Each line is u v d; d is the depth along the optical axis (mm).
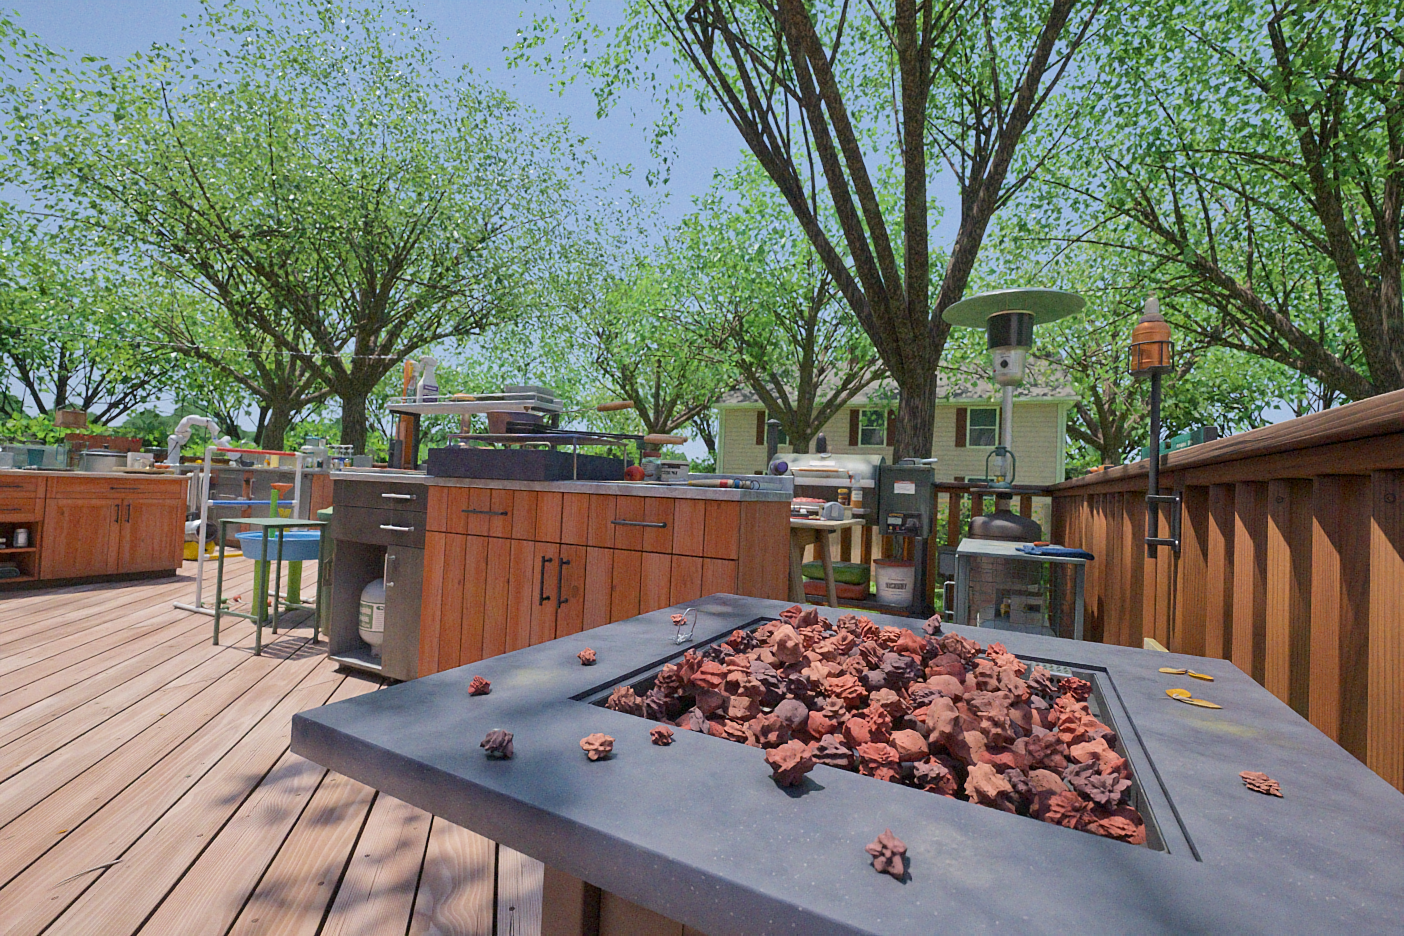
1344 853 369
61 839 1390
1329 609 809
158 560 4613
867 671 657
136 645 2901
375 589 2629
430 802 428
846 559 4538
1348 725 794
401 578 2452
